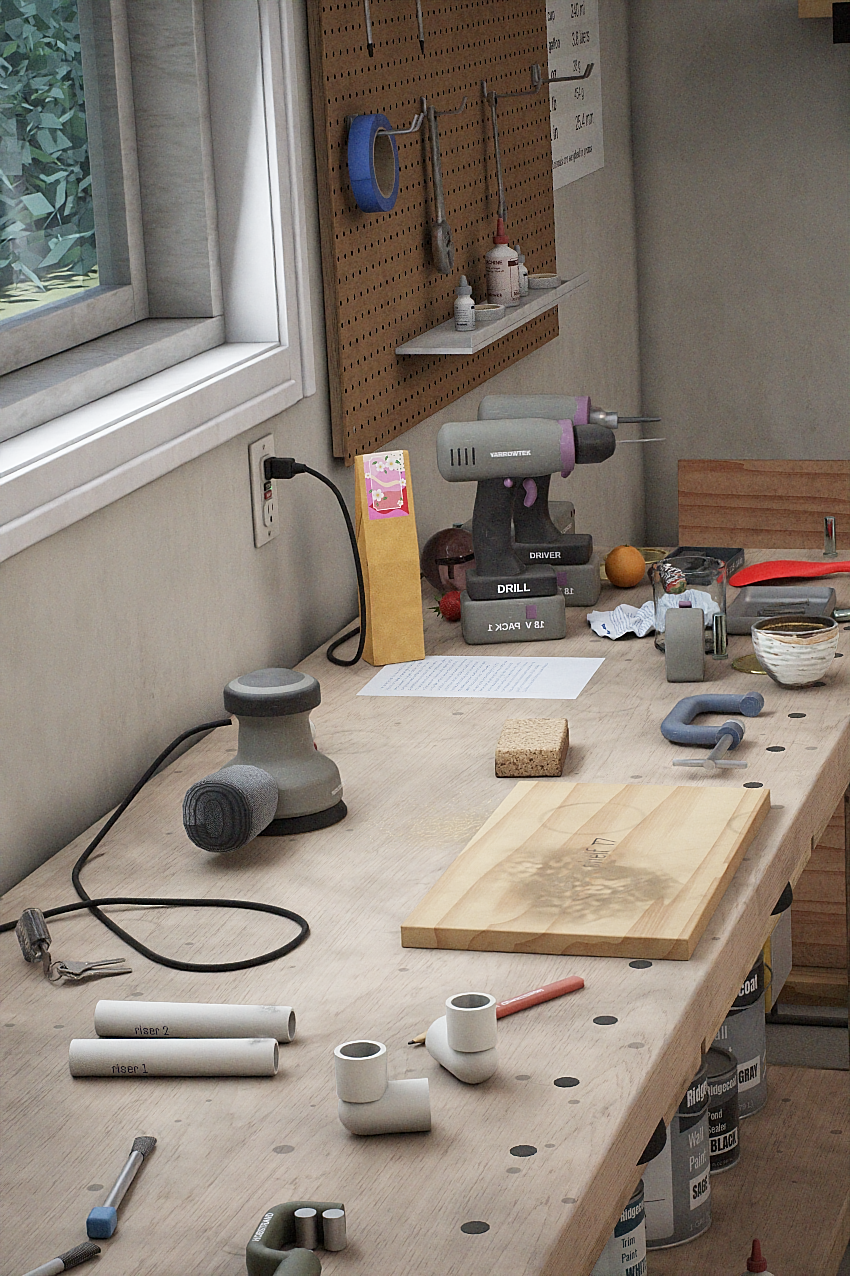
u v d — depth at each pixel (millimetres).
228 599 3160
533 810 2678
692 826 2609
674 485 5049
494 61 4019
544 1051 2174
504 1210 1916
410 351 3617
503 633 3347
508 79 4089
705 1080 3329
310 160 3381
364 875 2585
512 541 3522
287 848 2670
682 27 4853
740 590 3447
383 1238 1886
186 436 2989
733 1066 3500
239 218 3267
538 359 4370
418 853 2636
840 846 4679
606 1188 2000
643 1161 2278
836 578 3576
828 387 4931
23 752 2671
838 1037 4542
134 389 3019
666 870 2497
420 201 3709
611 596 3546
